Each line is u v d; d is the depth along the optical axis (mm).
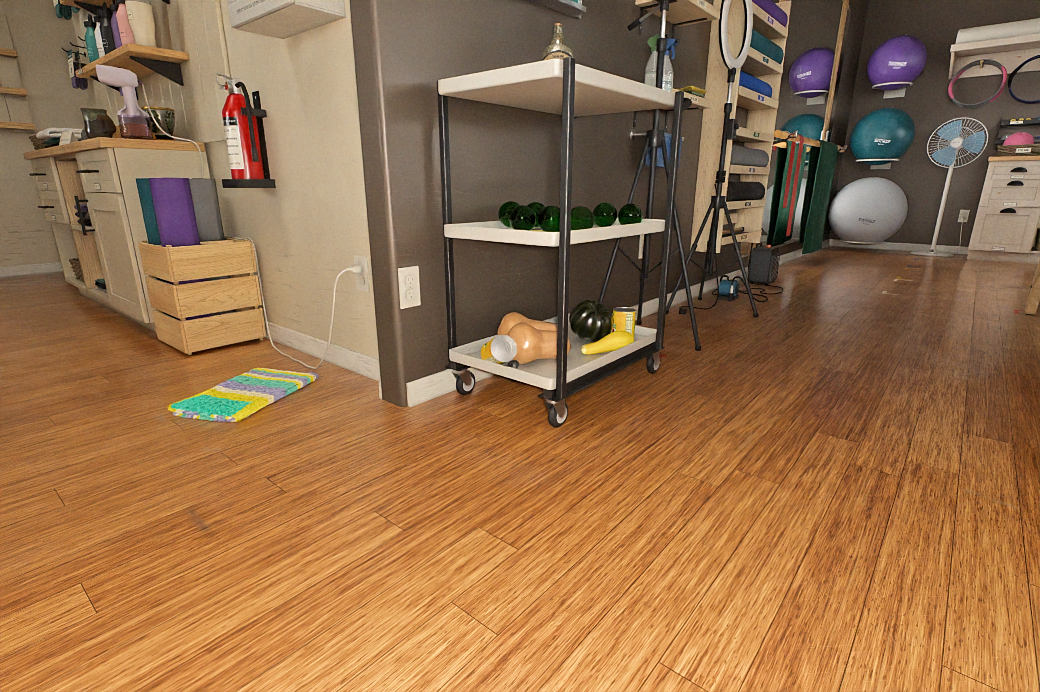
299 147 1786
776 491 1134
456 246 1600
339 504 1087
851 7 4619
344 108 1579
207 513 1057
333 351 1923
